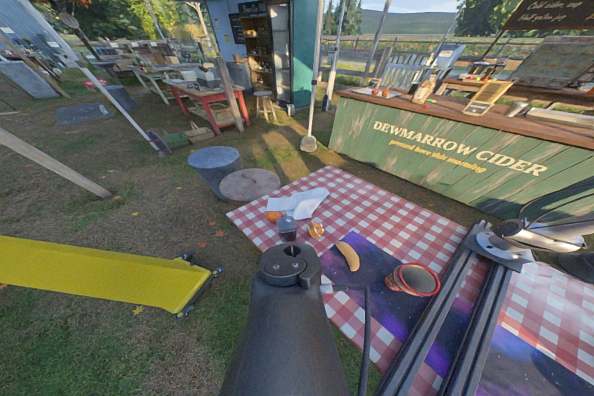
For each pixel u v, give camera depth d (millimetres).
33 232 1521
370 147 2074
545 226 355
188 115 3568
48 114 3713
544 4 1995
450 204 1771
